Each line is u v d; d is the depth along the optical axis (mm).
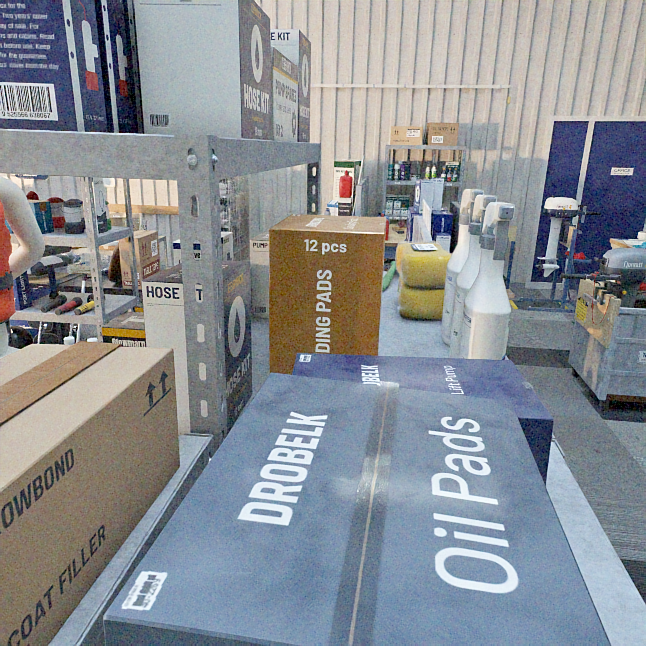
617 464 3494
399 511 295
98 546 459
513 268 7835
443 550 268
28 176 8279
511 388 553
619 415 4141
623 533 2871
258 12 893
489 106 7269
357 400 425
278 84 1073
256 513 291
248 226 8048
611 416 4122
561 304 6726
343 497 306
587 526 542
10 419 430
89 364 531
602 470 3423
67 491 410
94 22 735
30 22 680
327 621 227
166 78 818
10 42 690
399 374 579
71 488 414
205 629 222
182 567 254
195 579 247
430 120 7431
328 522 285
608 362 4064
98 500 453
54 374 507
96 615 429
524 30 7008
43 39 683
